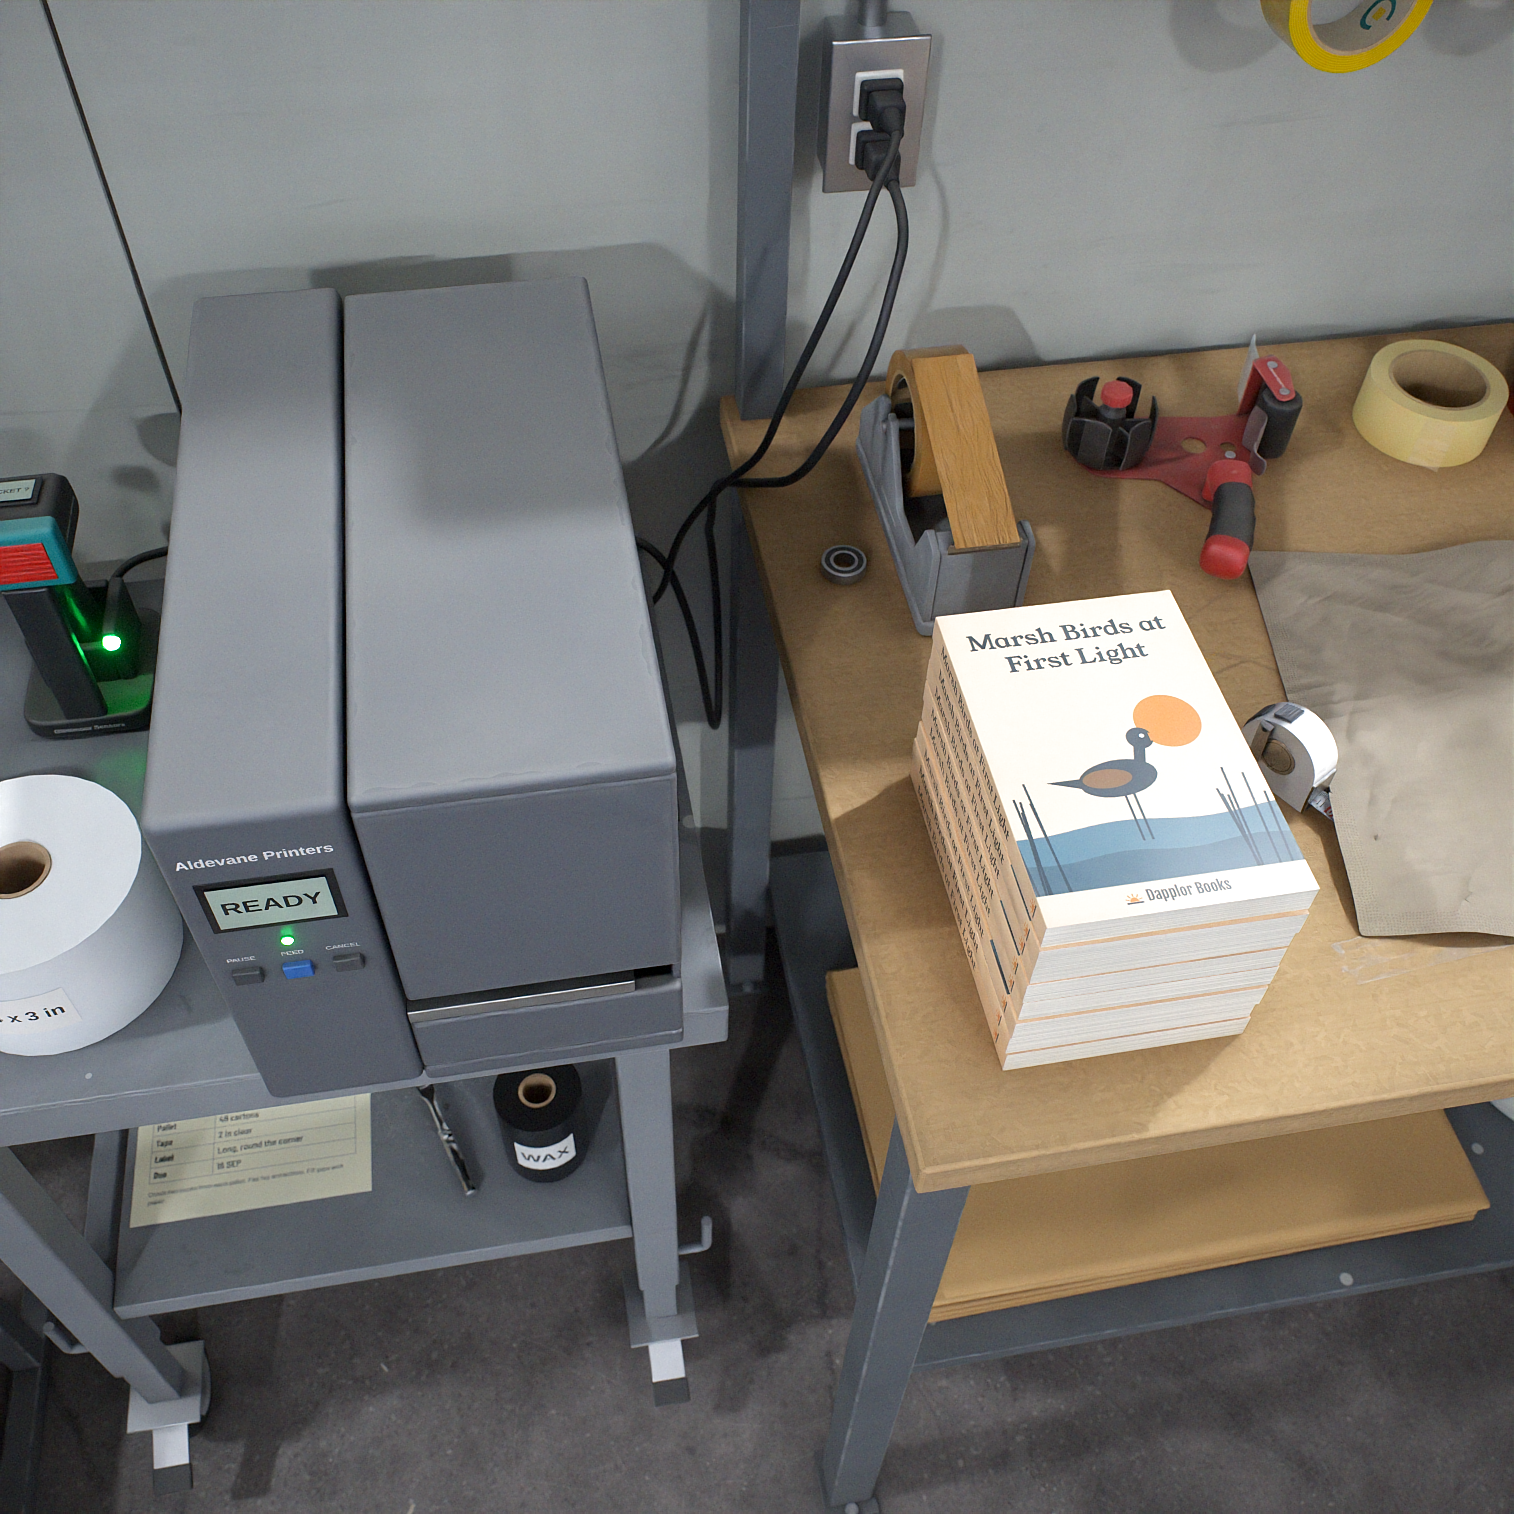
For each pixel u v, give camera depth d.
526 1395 1.637
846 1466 1.448
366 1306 1.694
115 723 1.171
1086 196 1.246
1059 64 1.153
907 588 1.141
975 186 1.221
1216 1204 1.506
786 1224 1.765
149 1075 0.997
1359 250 1.337
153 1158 1.413
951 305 1.306
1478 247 1.357
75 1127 1.011
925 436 1.112
